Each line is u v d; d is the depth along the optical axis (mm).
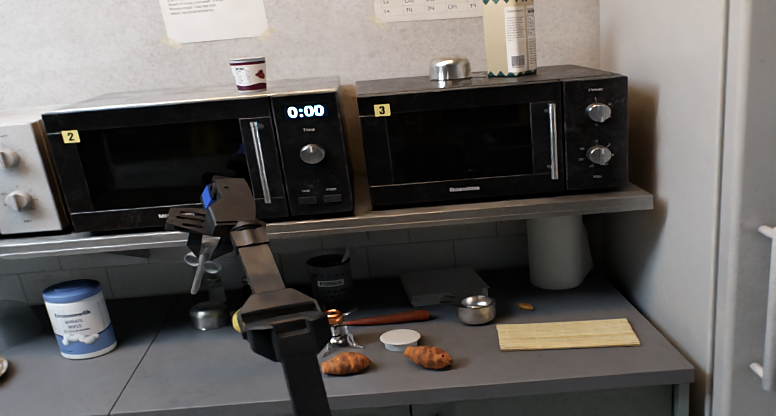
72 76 1703
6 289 1877
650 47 1404
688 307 1391
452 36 1694
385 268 1885
